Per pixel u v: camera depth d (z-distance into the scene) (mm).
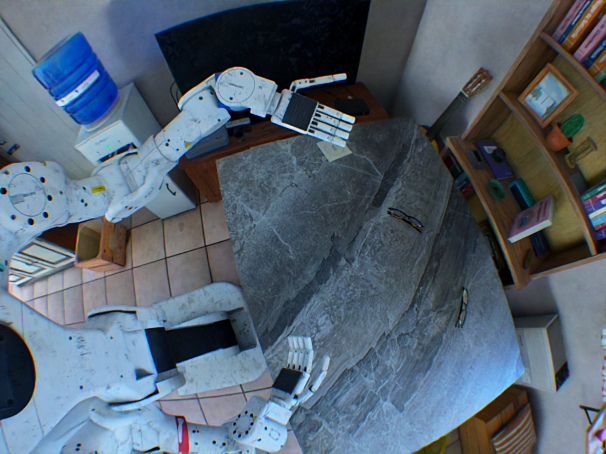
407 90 1400
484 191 758
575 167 445
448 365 579
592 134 353
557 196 580
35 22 294
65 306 1291
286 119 451
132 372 309
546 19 248
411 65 1231
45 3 265
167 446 280
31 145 739
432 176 821
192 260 1474
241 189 795
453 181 816
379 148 861
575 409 407
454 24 741
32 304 1253
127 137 810
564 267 459
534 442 538
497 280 672
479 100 856
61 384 144
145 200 456
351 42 907
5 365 79
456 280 679
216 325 795
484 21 578
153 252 1489
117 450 218
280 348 618
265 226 748
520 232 617
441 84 1065
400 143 874
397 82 1439
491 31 578
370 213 764
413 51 1142
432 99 1200
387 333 629
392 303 661
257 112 433
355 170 822
